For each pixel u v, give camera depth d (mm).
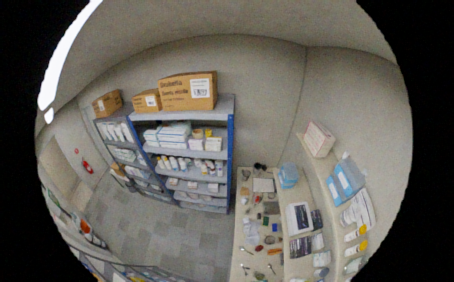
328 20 142
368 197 170
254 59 862
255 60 866
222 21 453
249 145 1427
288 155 1272
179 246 1301
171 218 1719
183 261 1079
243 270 582
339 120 487
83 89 1004
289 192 754
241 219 1045
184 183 1502
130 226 1369
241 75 964
